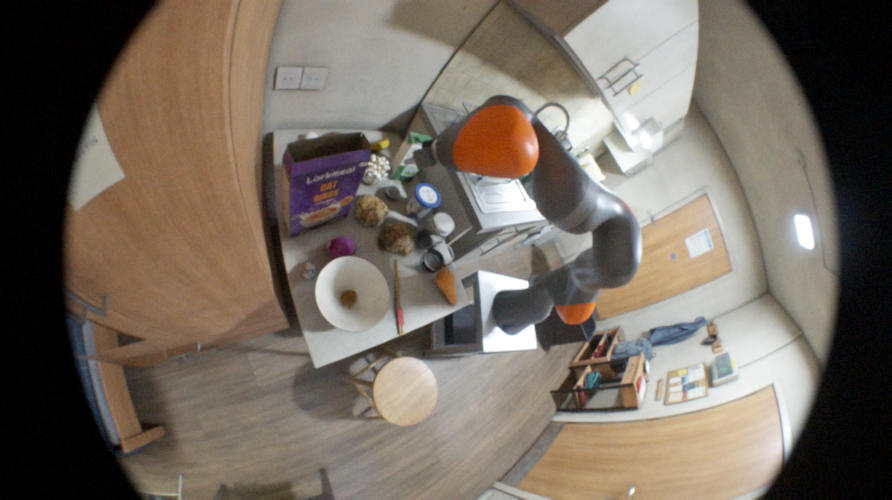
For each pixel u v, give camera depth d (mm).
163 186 89
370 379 1182
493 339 1028
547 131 393
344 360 1145
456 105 939
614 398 1596
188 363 604
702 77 744
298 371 978
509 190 967
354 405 1071
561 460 1232
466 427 1367
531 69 823
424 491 1019
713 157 1224
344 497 777
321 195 487
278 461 695
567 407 1886
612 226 467
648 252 2047
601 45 422
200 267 214
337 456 887
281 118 607
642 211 2021
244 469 551
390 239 715
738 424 380
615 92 627
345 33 440
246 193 221
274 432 763
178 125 67
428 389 911
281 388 889
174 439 338
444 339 1383
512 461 1424
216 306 351
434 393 916
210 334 494
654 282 2032
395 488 949
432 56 649
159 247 128
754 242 987
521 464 1387
